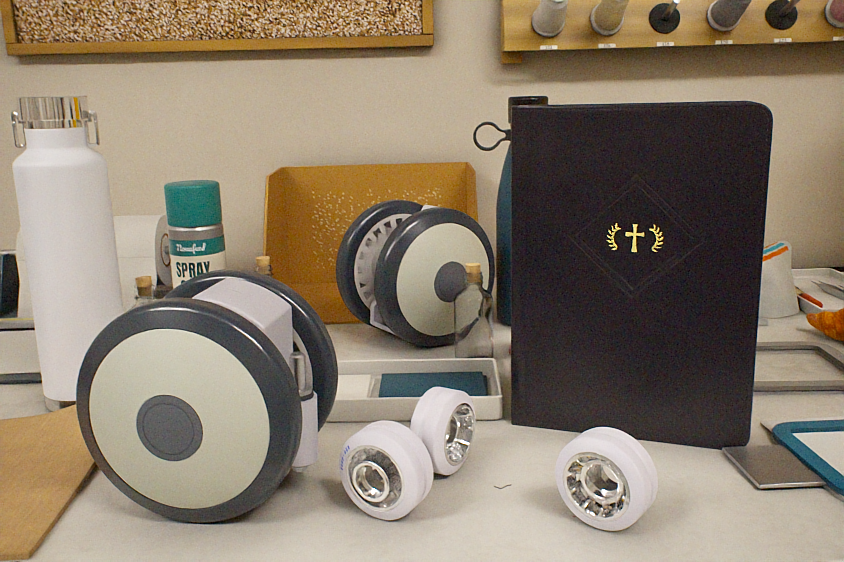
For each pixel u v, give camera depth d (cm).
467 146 115.6
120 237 103.6
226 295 53.7
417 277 83.5
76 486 58.5
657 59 113.2
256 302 54.4
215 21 110.3
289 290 58.5
